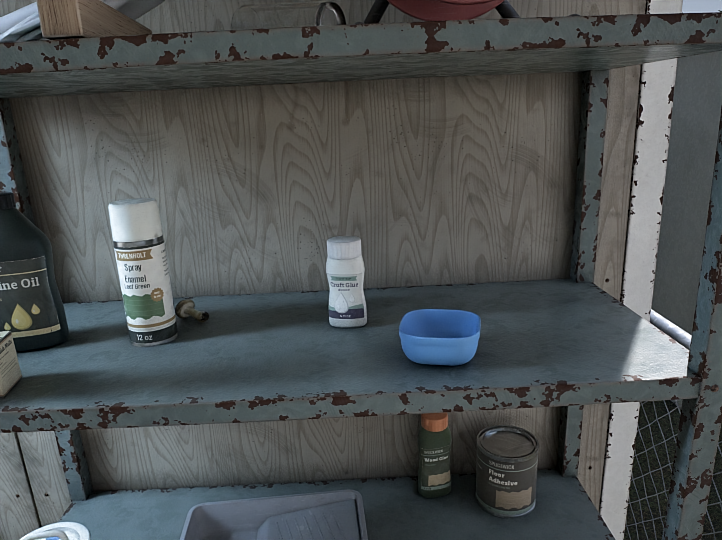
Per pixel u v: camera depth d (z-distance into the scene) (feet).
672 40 1.700
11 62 1.672
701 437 2.100
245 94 2.959
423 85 2.968
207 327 2.752
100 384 2.192
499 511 3.226
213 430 3.534
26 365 2.397
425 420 3.276
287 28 1.666
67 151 3.020
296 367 2.270
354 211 3.154
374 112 3.002
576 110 3.023
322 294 3.181
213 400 2.030
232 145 3.033
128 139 3.010
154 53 1.676
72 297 3.259
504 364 2.213
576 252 3.162
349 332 2.610
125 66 1.686
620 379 2.048
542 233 3.217
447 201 3.150
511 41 1.691
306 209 3.144
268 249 3.205
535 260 3.262
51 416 2.019
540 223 3.199
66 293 3.251
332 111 2.995
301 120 3.005
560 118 3.034
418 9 2.348
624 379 2.046
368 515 3.298
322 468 3.634
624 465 3.686
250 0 2.828
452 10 2.352
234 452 3.584
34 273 2.463
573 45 1.698
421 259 3.244
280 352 2.422
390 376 2.157
